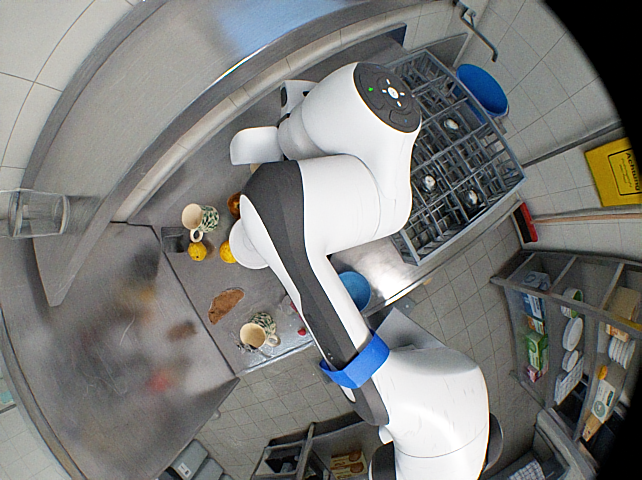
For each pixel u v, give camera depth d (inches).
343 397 60.67
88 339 17.04
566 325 14.98
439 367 5.12
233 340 31.20
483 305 42.63
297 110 8.21
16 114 7.05
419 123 4.86
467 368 4.81
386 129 4.88
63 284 12.15
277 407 68.95
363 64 4.37
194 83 6.57
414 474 4.76
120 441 13.82
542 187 19.20
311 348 62.58
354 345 5.70
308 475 58.80
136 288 25.63
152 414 18.17
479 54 14.19
